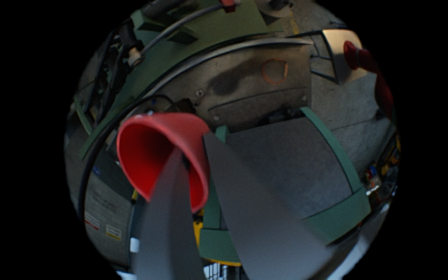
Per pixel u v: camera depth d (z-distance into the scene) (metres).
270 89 0.386
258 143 0.353
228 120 0.477
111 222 1.086
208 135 0.082
